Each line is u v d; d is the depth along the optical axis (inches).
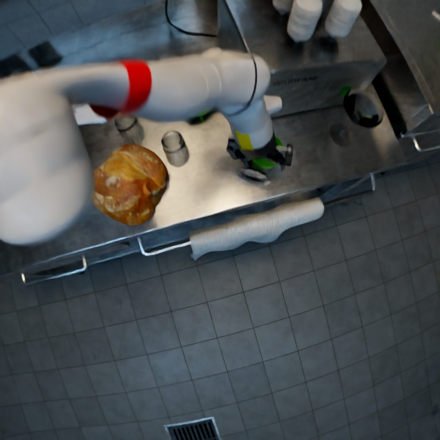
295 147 31.36
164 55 32.64
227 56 14.74
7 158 5.65
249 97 15.10
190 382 61.62
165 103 10.65
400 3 27.59
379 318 63.86
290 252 65.47
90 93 8.09
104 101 9.15
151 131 31.36
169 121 11.94
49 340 61.94
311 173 31.04
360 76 25.36
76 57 32.65
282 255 65.36
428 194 67.77
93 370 61.39
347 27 20.45
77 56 32.67
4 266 29.25
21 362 60.90
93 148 31.06
